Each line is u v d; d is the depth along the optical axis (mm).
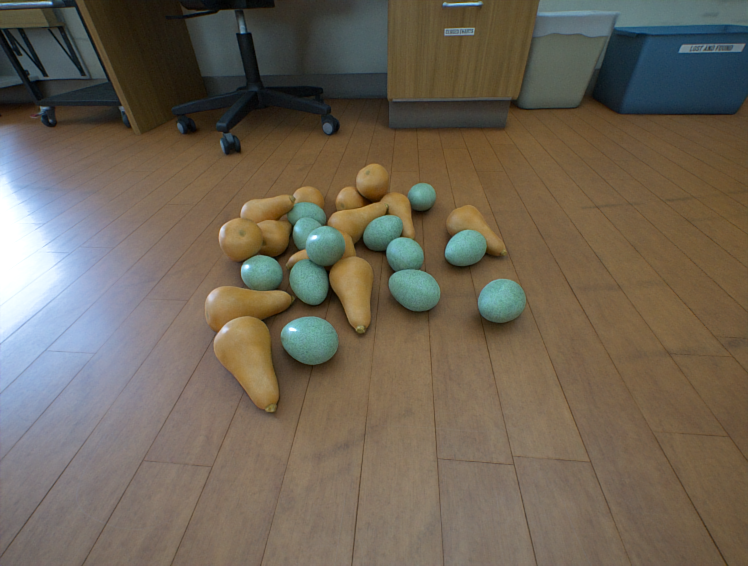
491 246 593
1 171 1016
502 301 443
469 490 322
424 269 586
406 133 1184
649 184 816
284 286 562
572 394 395
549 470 333
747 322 472
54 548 296
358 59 1550
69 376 436
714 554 280
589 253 608
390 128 1236
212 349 463
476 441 357
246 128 1293
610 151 992
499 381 412
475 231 570
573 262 589
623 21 1384
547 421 371
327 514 310
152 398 408
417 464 341
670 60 1160
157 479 337
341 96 1645
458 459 343
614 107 1314
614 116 1268
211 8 903
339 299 534
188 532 303
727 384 399
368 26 1470
